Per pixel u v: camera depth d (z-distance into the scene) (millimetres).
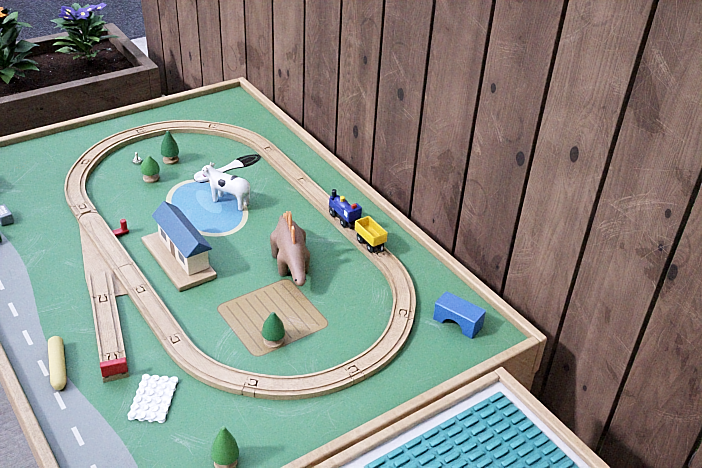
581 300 1406
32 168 1749
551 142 1344
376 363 1341
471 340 1406
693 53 1076
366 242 1573
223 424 1240
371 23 1664
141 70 2491
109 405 1258
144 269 1510
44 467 1152
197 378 1305
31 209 1636
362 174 1890
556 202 1379
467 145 1530
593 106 1245
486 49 1411
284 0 1933
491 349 1392
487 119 1459
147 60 2544
